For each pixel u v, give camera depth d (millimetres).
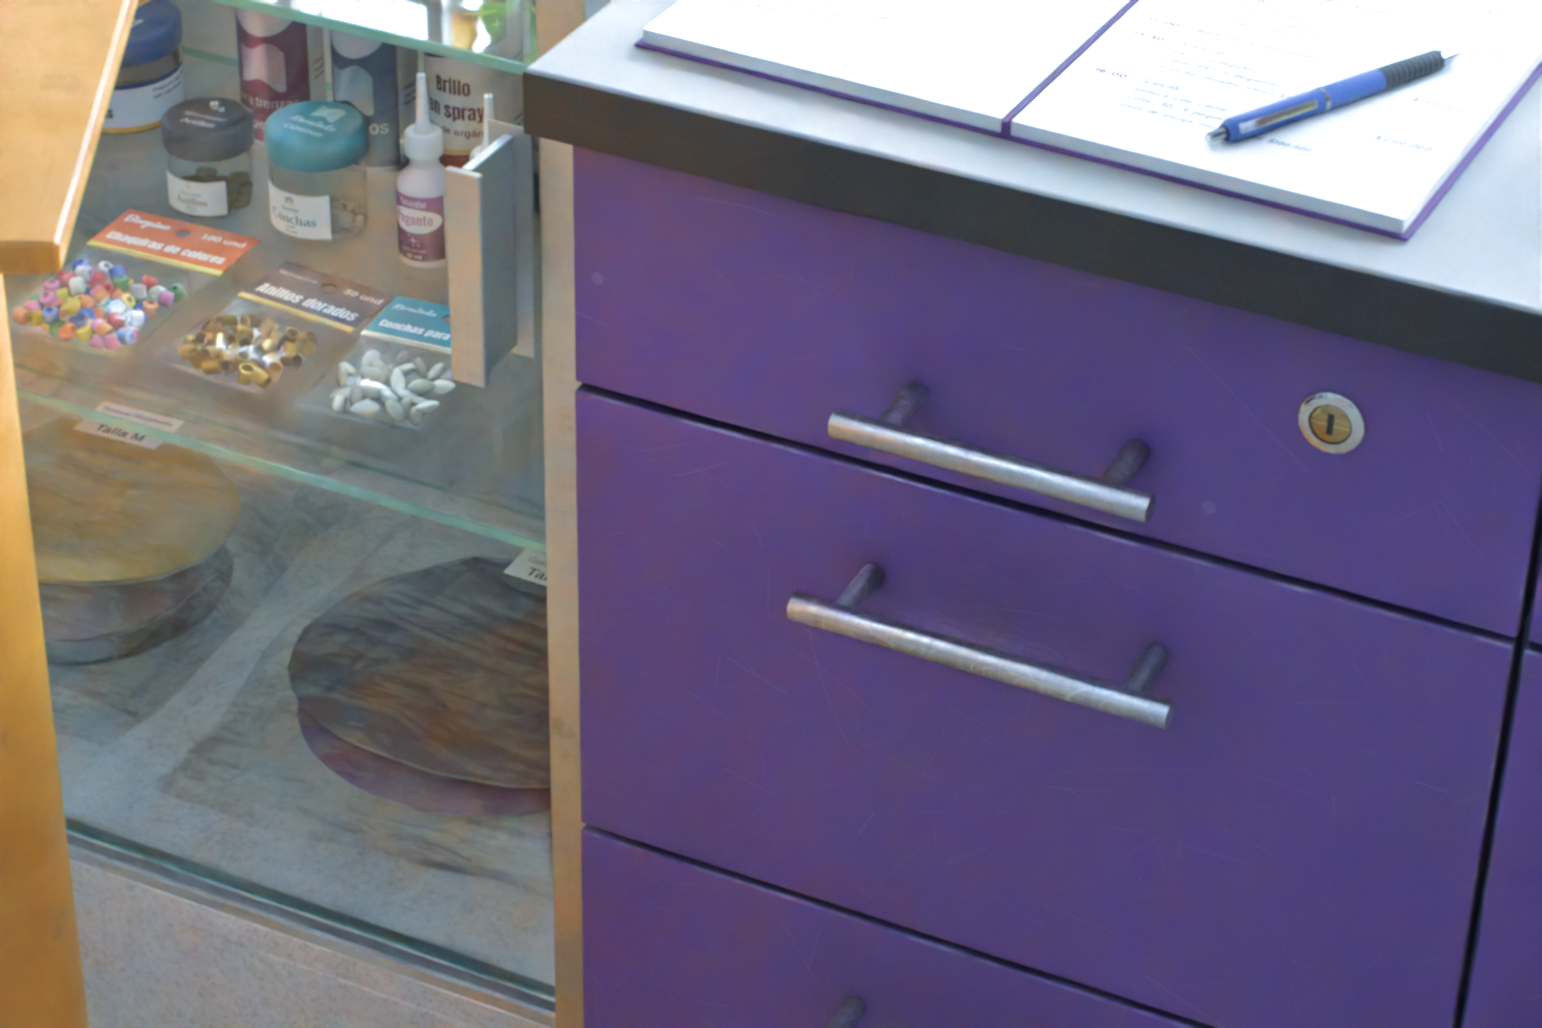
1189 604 1438
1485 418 1334
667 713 1597
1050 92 1402
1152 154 1359
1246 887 1497
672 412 1514
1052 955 1564
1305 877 1480
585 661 1603
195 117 2007
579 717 1623
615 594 1575
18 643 1319
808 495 1498
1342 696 1426
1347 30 1456
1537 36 1454
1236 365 1372
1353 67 1427
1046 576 1463
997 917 1568
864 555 1501
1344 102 1393
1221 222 1331
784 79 1422
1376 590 1394
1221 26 1457
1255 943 1509
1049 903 1550
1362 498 1376
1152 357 1387
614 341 1504
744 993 1663
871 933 1607
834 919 1613
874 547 1496
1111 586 1451
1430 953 1470
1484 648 1385
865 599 1489
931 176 1366
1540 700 1385
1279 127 1381
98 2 1279
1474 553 1365
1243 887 1497
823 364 1461
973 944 1582
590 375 1520
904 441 1407
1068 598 1464
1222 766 1471
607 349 1508
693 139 1408
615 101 1416
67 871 1407
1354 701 1425
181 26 2114
